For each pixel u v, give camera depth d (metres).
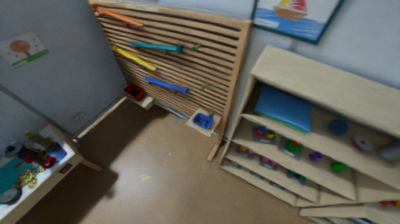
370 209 0.708
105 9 1.064
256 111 0.722
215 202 1.343
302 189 1.033
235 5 0.665
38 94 1.166
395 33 0.422
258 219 1.241
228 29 0.702
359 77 0.546
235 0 0.648
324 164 0.836
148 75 1.487
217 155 1.671
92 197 1.312
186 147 1.729
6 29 0.840
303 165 0.836
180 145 1.744
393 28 0.417
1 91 0.938
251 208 1.305
